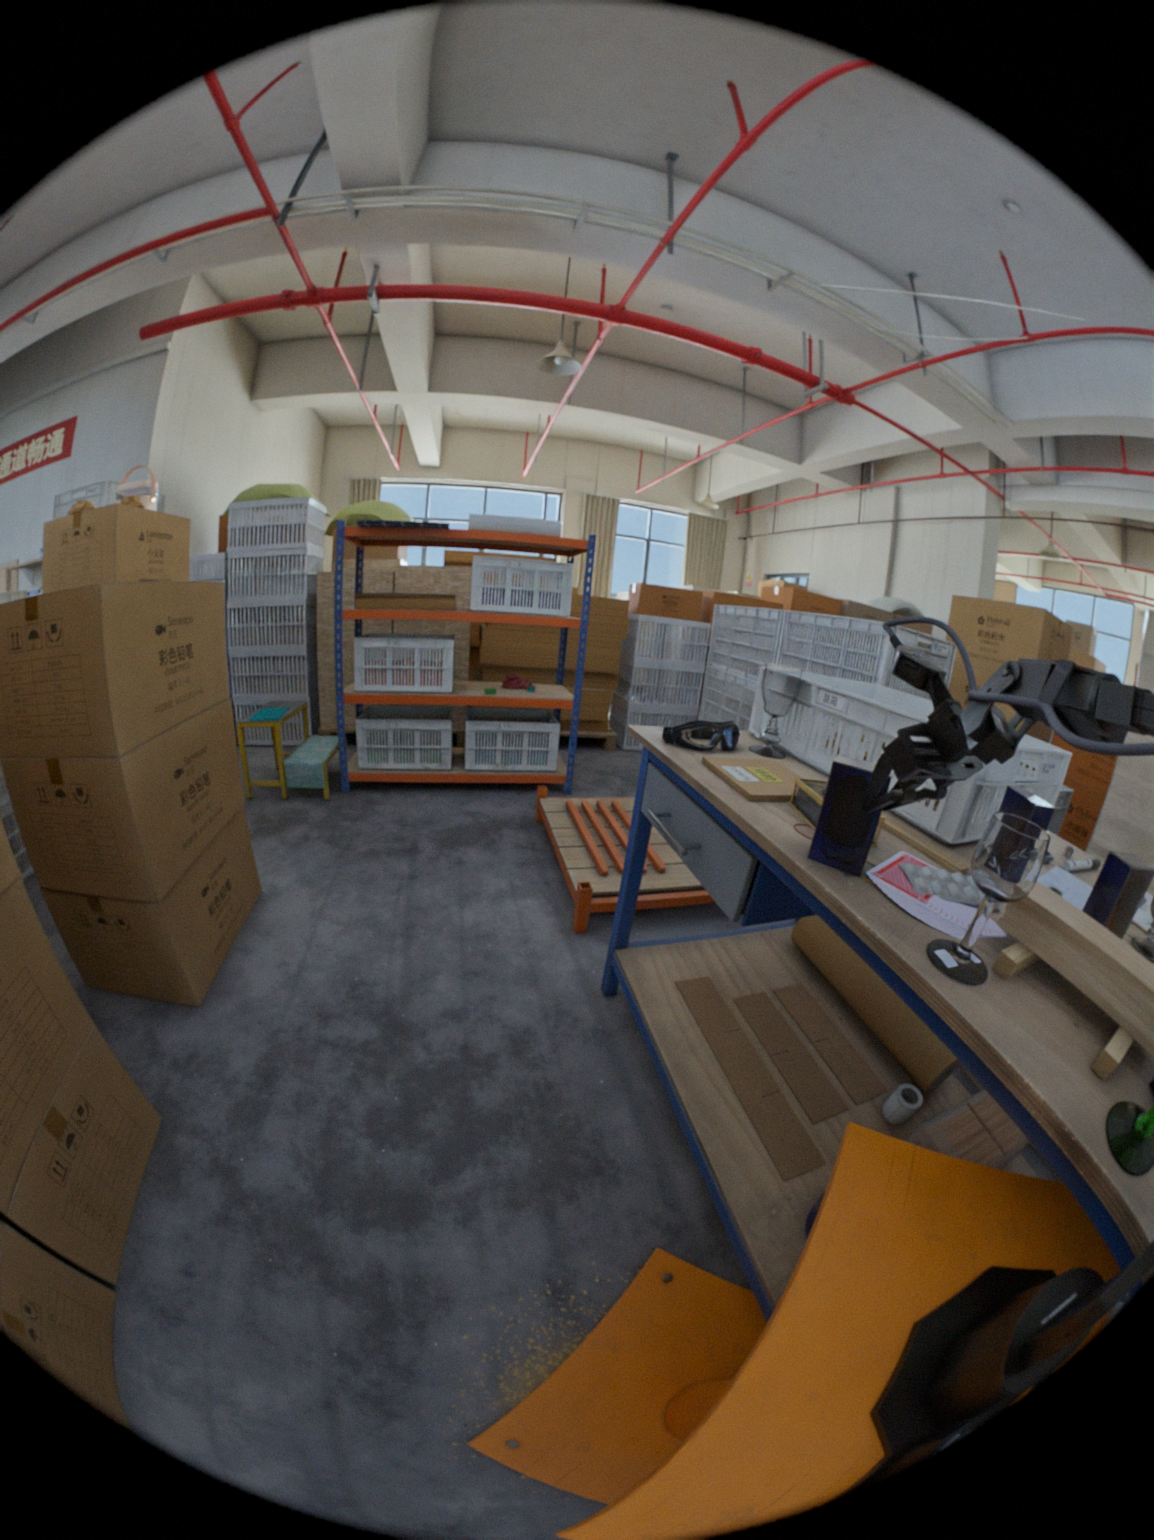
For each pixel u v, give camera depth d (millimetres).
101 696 702
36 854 761
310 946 1340
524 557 4071
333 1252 529
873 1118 680
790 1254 448
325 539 6302
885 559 4460
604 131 865
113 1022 854
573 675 3428
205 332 2080
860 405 2440
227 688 1281
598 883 1617
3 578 1981
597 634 3317
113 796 771
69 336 1340
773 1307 367
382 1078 947
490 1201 695
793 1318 145
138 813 820
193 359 2109
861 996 934
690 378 3881
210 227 785
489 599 2319
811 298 1579
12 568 1864
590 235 1419
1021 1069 198
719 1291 494
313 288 1596
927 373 1831
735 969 1152
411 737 2493
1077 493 2049
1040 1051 206
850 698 766
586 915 1534
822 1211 223
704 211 1305
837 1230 204
